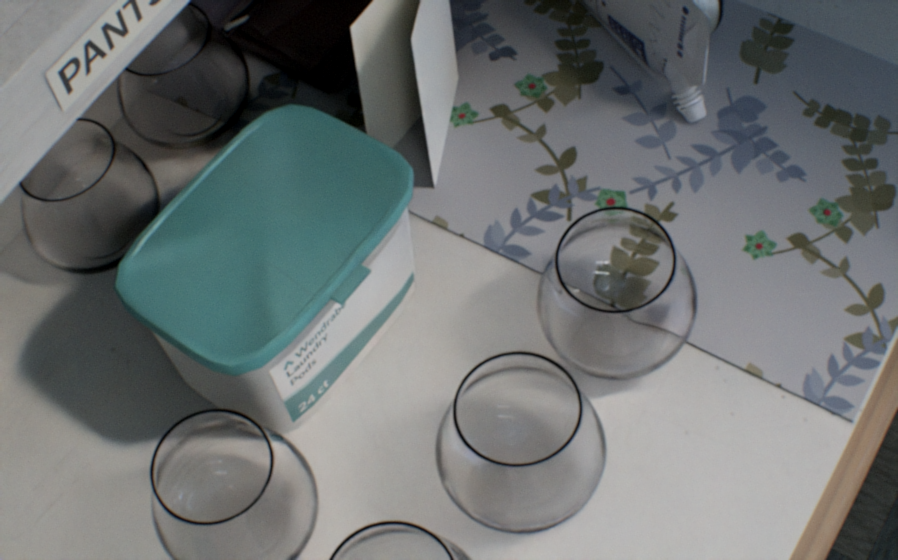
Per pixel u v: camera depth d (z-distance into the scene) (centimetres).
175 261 71.7
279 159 75.2
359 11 95.1
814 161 84.6
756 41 91.1
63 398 79.9
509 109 89.4
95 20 40.4
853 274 79.3
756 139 86.0
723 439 74.2
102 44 41.1
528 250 82.6
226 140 90.6
